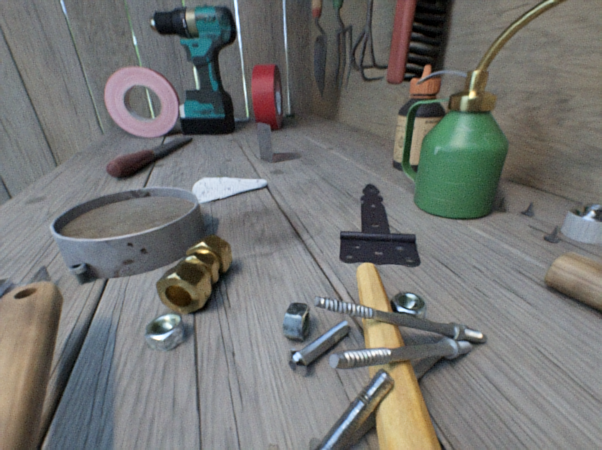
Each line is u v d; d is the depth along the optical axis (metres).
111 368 0.156
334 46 0.820
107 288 0.214
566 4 0.314
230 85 0.975
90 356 0.162
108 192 0.390
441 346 0.142
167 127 0.724
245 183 0.387
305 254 0.249
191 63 0.916
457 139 0.273
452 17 0.448
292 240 0.270
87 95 0.868
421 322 0.151
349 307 0.141
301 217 0.312
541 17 0.337
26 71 0.804
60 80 0.835
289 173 0.448
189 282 0.176
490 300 0.196
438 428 0.127
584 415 0.130
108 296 0.206
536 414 0.131
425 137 0.303
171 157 0.547
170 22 0.645
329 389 0.143
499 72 0.394
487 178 0.279
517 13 0.361
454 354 0.146
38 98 0.836
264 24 0.934
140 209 0.278
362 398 0.112
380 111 0.666
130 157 0.448
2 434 0.092
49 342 0.128
